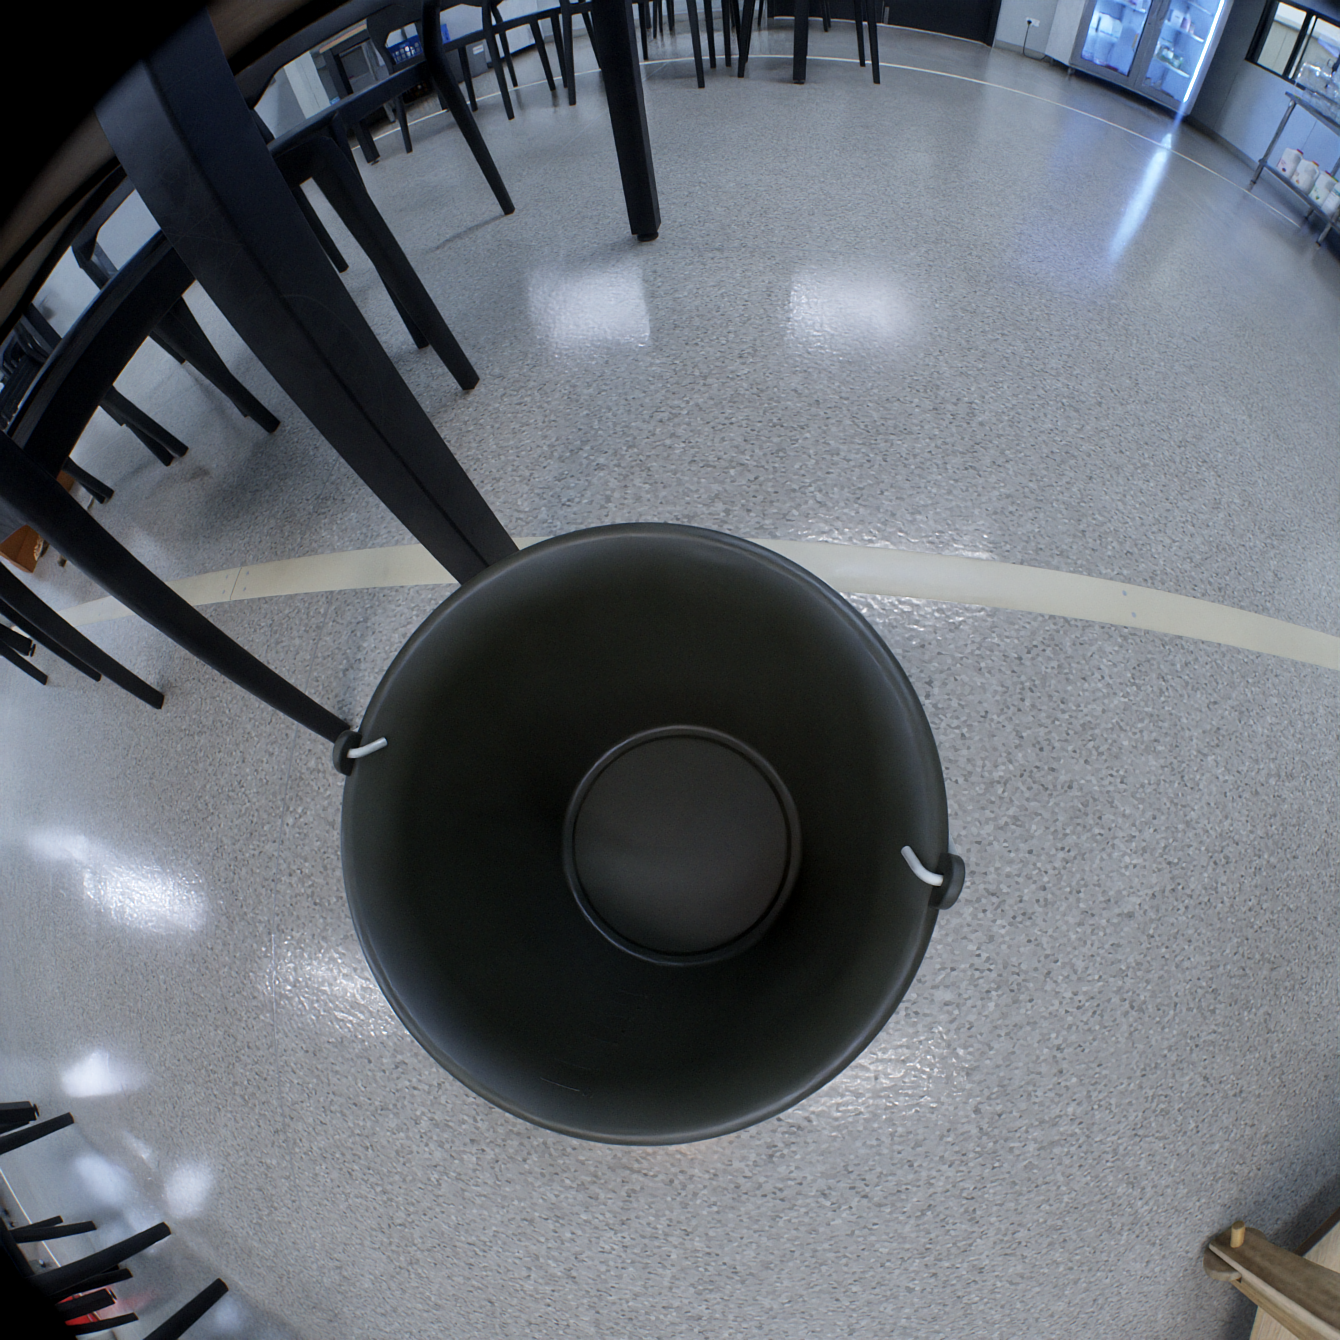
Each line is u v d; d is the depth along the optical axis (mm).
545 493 575
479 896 339
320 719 460
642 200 627
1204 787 495
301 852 477
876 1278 378
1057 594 543
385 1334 315
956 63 1396
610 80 396
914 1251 386
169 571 577
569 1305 362
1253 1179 372
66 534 145
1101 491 582
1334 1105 384
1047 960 458
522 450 592
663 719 496
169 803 484
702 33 1608
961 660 526
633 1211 399
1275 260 920
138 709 517
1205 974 447
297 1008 434
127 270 290
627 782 492
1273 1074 409
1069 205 818
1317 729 511
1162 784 497
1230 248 875
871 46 927
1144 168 1023
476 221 782
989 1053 438
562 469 583
